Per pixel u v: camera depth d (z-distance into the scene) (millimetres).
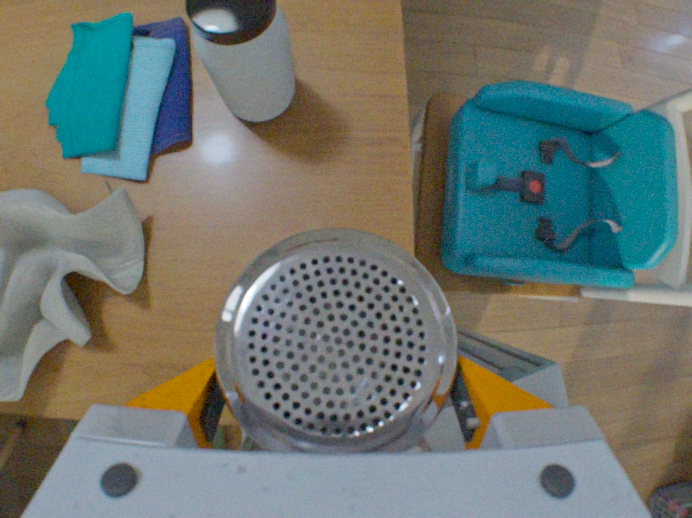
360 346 189
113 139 328
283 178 366
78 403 344
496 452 58
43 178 349
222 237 360
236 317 97
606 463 54
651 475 1183
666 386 1196
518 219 614
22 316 329
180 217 358
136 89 334
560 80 1201
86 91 327
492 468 55
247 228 362
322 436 88
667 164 450
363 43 376
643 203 495
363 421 90
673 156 448
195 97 362
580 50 1213
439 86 1167
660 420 1190
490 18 1191
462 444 419
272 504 50
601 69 1216
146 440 71
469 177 592
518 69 1190
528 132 621
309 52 372
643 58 1236
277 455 58
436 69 1169
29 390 341
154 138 350
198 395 90
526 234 615
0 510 1021
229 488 52
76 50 340
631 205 520
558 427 74
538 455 57
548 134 624
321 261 102
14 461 1033
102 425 73
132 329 351
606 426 1173
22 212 274
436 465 57
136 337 351
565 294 705
